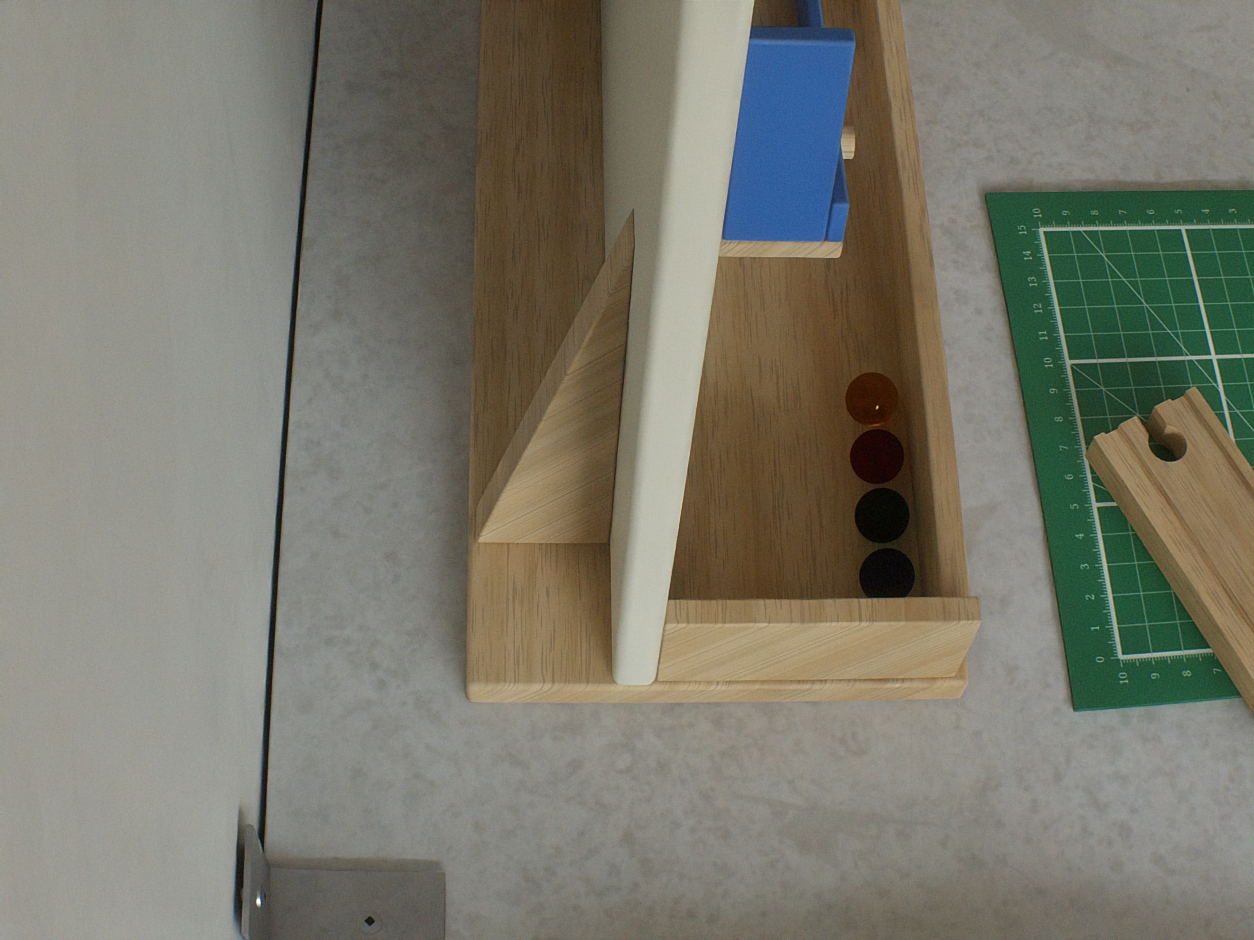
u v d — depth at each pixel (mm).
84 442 335
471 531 585
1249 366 631
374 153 668
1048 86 690
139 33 378
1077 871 547
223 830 486
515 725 568
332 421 616
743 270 633
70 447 324
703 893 543
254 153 548
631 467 467
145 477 391
